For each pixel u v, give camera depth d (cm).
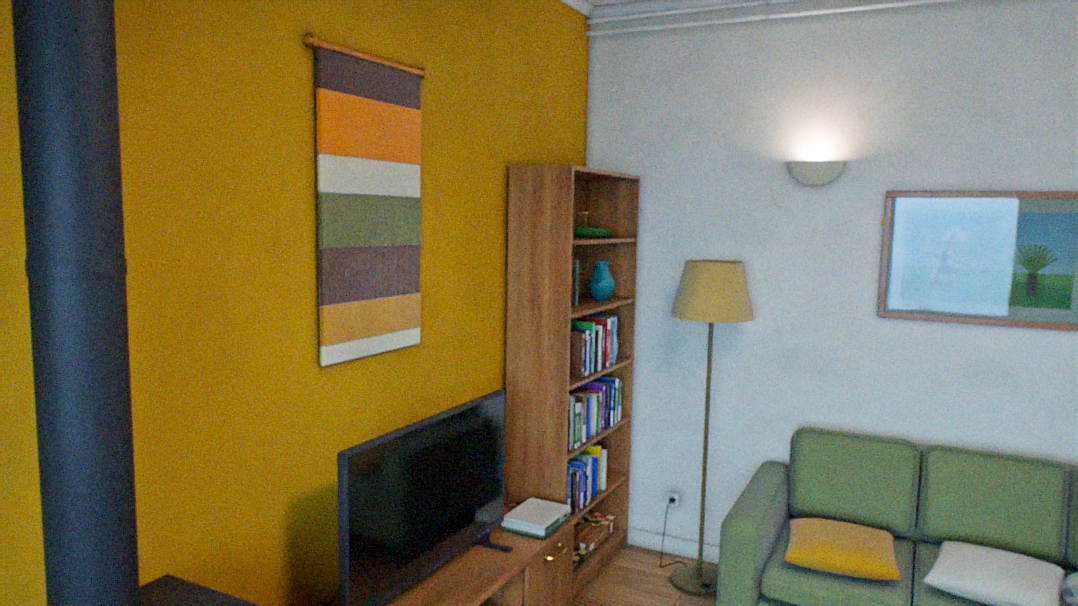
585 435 352.7
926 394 337.6
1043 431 318.8
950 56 321.1
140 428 180.3
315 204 226.4
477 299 312.6
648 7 376.3
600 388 369.4
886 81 332.9
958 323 329.2
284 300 218.1
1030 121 310.6
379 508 225.8
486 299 319.0
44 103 124.5
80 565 134.0
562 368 323.1
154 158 178.6
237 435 206.4
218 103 193.4
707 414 358.0
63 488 132.1
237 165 200.1
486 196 313.2
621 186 387.8
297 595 231.3
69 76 125.1
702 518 364.0
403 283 263.8
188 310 189.8
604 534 389.5
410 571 242.3
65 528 132.9
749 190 363.8
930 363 335.7
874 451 324.3
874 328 344.6
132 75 172.3
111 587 137.2
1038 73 307.8
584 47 388.5
